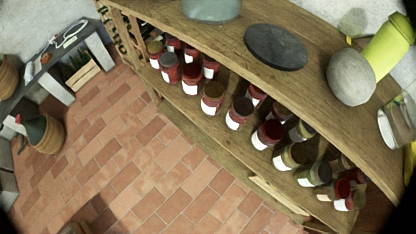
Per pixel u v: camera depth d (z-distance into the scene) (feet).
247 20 0.975
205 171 3.370
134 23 2.246
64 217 2.437
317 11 1.115
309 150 1.815
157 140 3.772
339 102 0.620
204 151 3.262
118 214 2.743
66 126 3.900
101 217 2.644
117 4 1.239
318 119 0.576
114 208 2.812
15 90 2.540
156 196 3.046
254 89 1.849
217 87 1.797
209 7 1.075
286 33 0.863
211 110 1.936
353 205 0.978
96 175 3.207
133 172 3.323
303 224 2.203
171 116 3.691
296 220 2.303
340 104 0.613
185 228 2.667
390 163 0.395
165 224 2.706
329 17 1.057
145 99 4.411
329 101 0.625
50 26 3.394
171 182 3.232
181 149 3.655
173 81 2.348
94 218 2.604
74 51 4.774
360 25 0.839
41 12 2.832
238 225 2.674
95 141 3.700
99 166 3.348
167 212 2.859
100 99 4.435
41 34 3.243
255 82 0.736
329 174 1.195
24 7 2.198
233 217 2.781
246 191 3.087
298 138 1.693
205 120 2.110
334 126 0.553
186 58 2.441
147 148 3.656
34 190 2.625
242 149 1.887
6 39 2.113
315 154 1.775
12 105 2.312
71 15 3.851
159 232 2.595
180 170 3.384
